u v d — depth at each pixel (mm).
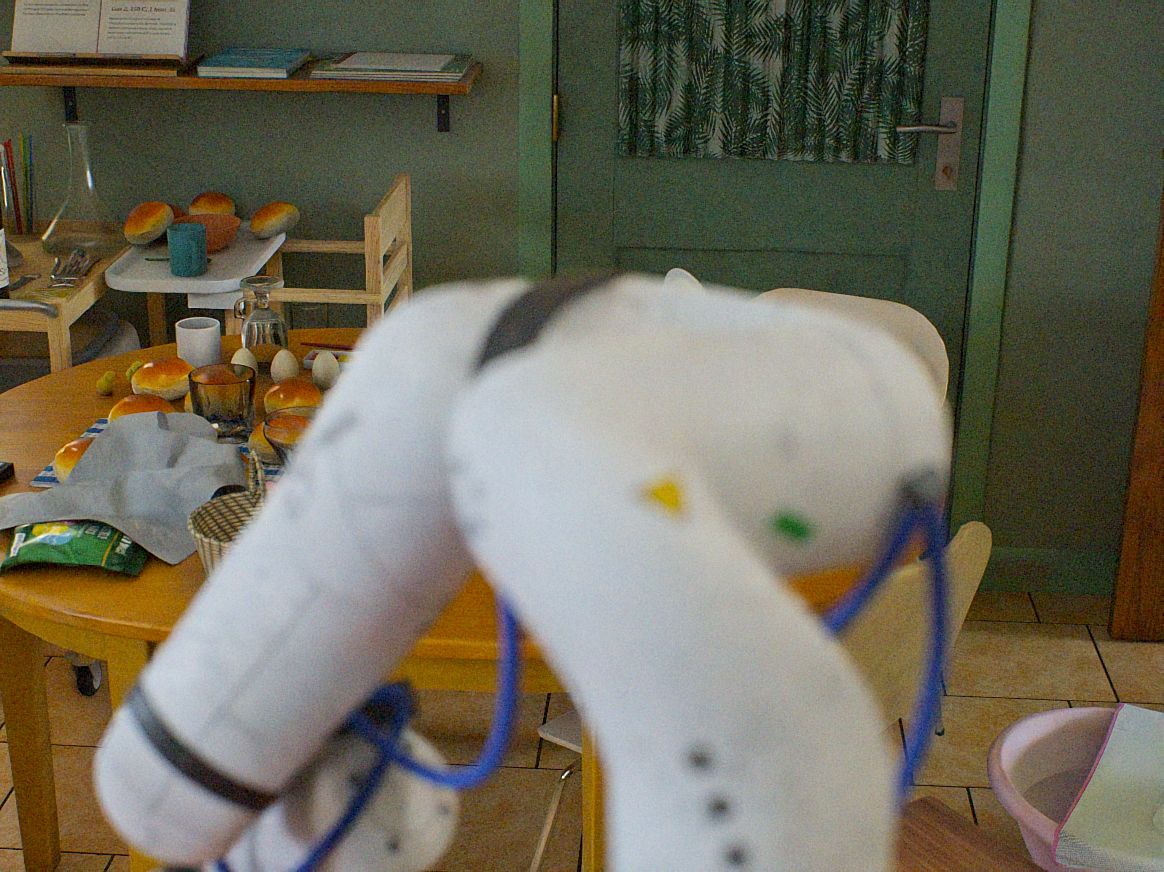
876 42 3528
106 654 2229
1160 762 2933
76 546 2232
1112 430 3793
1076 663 3621
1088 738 3058
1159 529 3612
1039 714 3030
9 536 2327
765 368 566
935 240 3676
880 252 3695
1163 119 3560
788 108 3597
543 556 513
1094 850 2676
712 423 543
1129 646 3691
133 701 757
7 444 2628
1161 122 3563
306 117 3670
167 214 3480
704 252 3729
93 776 3179
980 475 3828
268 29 3613
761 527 557
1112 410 3777
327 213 3738
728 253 3726
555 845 3003
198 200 3625
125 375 2917
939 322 3736
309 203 3733
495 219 3720
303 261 3778
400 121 3661
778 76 3564
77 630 2240
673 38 3559
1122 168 3600
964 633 3738
